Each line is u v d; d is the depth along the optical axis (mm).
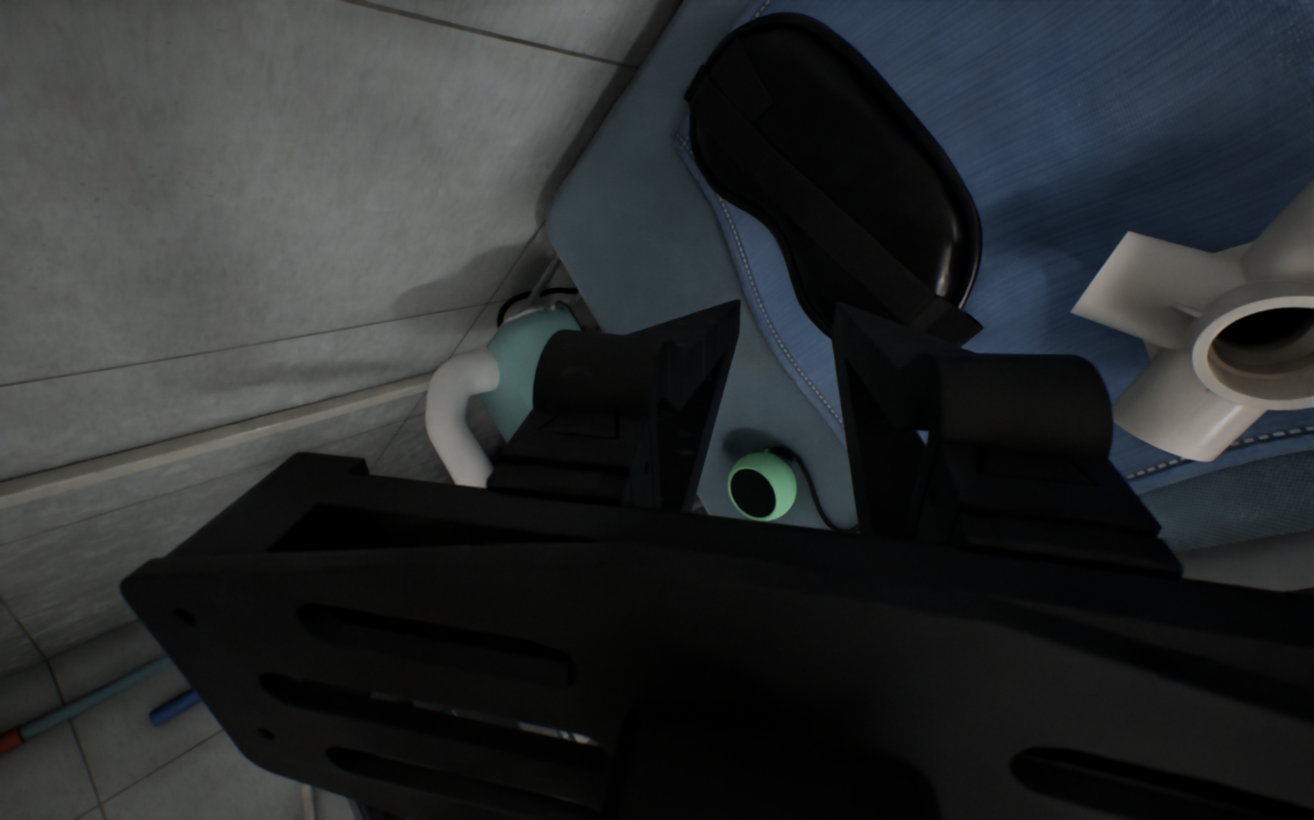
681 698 54
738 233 353
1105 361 256
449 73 324
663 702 56
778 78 302
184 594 66
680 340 114
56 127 251
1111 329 252
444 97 337
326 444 746
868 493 112
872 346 111
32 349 353
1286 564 685
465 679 62
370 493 77
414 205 409
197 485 651
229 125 286
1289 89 209
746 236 350
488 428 1145
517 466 80
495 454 1440
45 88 237
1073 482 70
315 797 1082
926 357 83
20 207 274
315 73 284
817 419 355
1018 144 256
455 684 63
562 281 673
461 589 54
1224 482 245
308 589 60
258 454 661
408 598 56
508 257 551
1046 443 74
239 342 448
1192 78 221
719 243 367
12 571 612
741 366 381
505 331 457
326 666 67
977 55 257
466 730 71
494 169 420
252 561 62
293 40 265
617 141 399
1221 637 54
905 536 90
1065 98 243
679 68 353
